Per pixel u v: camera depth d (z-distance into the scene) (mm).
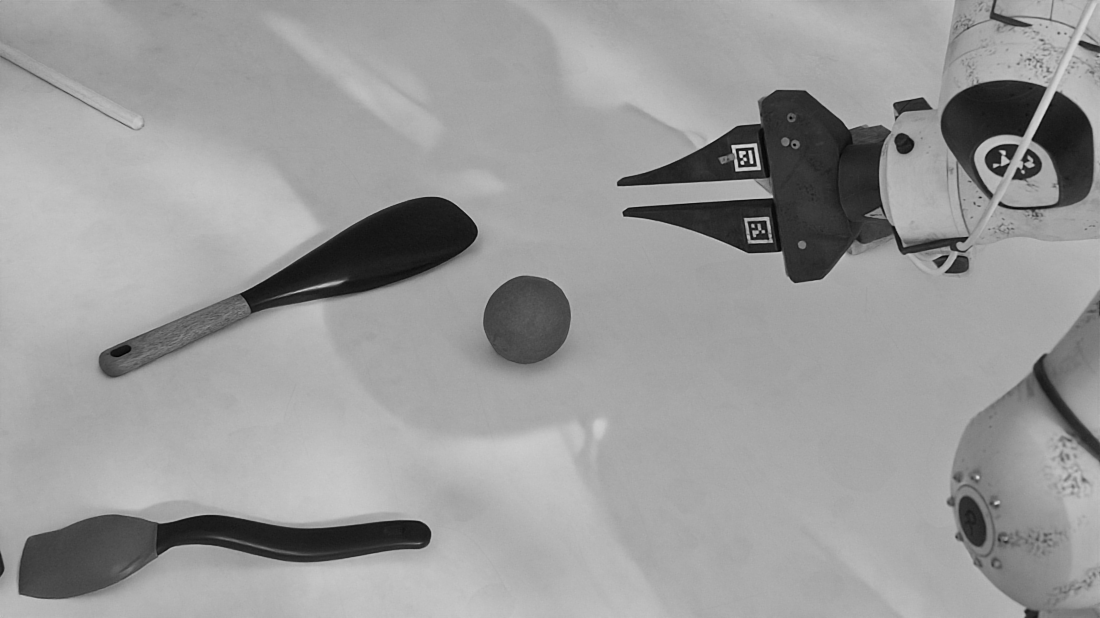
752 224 1332
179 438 1398
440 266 1553
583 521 1349
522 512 1353
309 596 1290
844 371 1473
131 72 1746
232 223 1586
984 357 1490
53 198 1604
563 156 1670
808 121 1284
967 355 1492
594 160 1667
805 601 1300
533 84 1751
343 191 1623
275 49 1781
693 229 1357
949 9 1868
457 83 1748
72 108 1701
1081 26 1006
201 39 1790
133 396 1429
